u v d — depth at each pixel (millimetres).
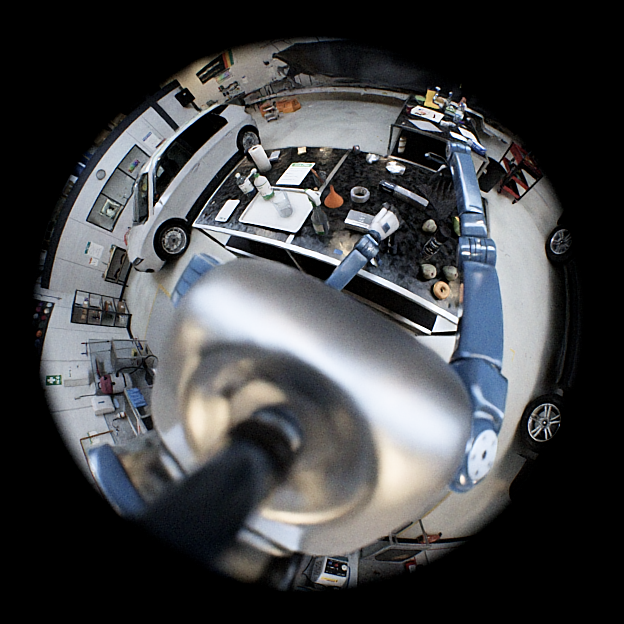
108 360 1590
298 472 80
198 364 83
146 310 2549
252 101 2735
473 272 228
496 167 779
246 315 87
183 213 1922
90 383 963
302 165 929
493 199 1120
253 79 2407
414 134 1247
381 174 767
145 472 55
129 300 3027
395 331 98
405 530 797
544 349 707
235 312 88
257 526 54
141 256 1607
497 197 1091
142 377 2011
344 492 56
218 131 1437
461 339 196
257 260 135
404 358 79
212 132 1525
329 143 1940
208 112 1079
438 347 1251
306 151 955
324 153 905
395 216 518
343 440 73
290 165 960
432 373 74
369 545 714
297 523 50
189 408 83
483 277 208
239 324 85
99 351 1478
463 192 254
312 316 89
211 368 85
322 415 83
